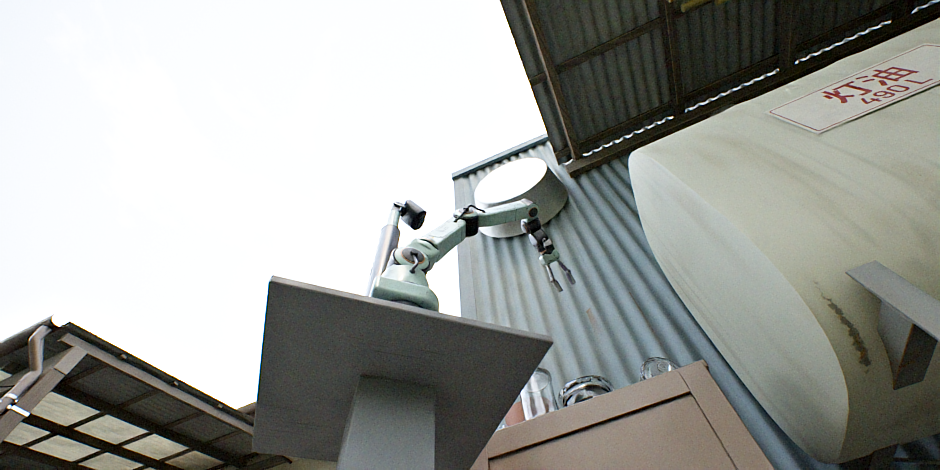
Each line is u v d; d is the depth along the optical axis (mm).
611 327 1323
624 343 1251
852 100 738
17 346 2650
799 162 678
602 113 2165
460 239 960
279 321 438
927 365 483
